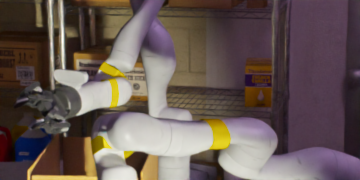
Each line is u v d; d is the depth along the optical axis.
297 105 4.528
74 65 4.275
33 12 4.701
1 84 4.372
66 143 2.639
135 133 1.780
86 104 2.426
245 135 1.950
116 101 2.521
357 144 4.494
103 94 2.484
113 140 1.780
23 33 4.554
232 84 4.571
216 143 1.912
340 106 4.489
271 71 4.132
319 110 4.512
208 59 4.572
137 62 4.277
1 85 4.373
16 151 4.416
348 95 4.460
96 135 1.815
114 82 2.513
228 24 4.521
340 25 4.419
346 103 4.468
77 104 2.395
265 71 4.134
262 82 4.144
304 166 2.064
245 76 4.145
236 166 1.989
